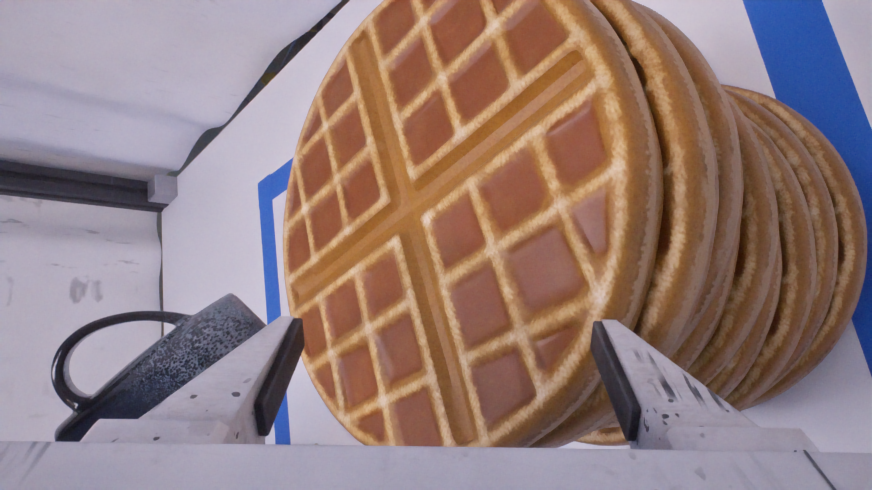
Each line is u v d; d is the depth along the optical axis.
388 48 0.226
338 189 0.239
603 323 0.138
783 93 0.326
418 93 0.209
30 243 0.902
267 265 0.743
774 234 0.213
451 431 0.182
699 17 0.365
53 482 0.071
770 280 0.219
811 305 0.240
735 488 0.070
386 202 0.216
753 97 0.285
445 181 0.200
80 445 0.076
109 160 0.963
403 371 0.203
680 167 0.156
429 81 0.206
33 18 0.636
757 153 0.218
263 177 0.774
